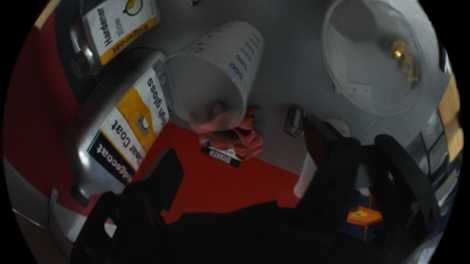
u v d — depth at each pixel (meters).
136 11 0.165
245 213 0.050
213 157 0.488
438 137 0.593
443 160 0.572
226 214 0.052
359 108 0.223
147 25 0.202
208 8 0.189
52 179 0.206
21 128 0.072
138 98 0.249
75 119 0.186
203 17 0.204
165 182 0.096
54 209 0.200
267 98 0.291
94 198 0.406
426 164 0.963
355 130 0.259
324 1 0.126
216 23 0.208
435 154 0.736
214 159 0.487
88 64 0.145
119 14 0.141
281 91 0.268
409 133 0.186
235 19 0.195
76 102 0.257
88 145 0.179
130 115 0.242
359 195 1.810
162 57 0.274
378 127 0.226
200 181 0.452
